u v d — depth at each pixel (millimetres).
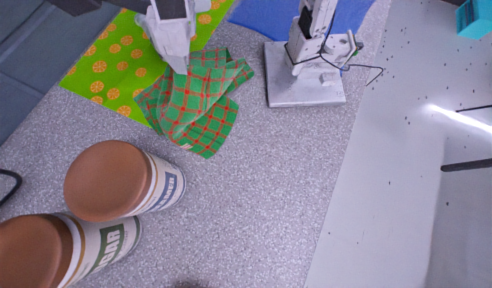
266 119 380
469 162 1117
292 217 327
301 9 269
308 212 330
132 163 198
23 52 335
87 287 294
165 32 181
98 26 432
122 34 435
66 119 374
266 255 310
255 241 316
